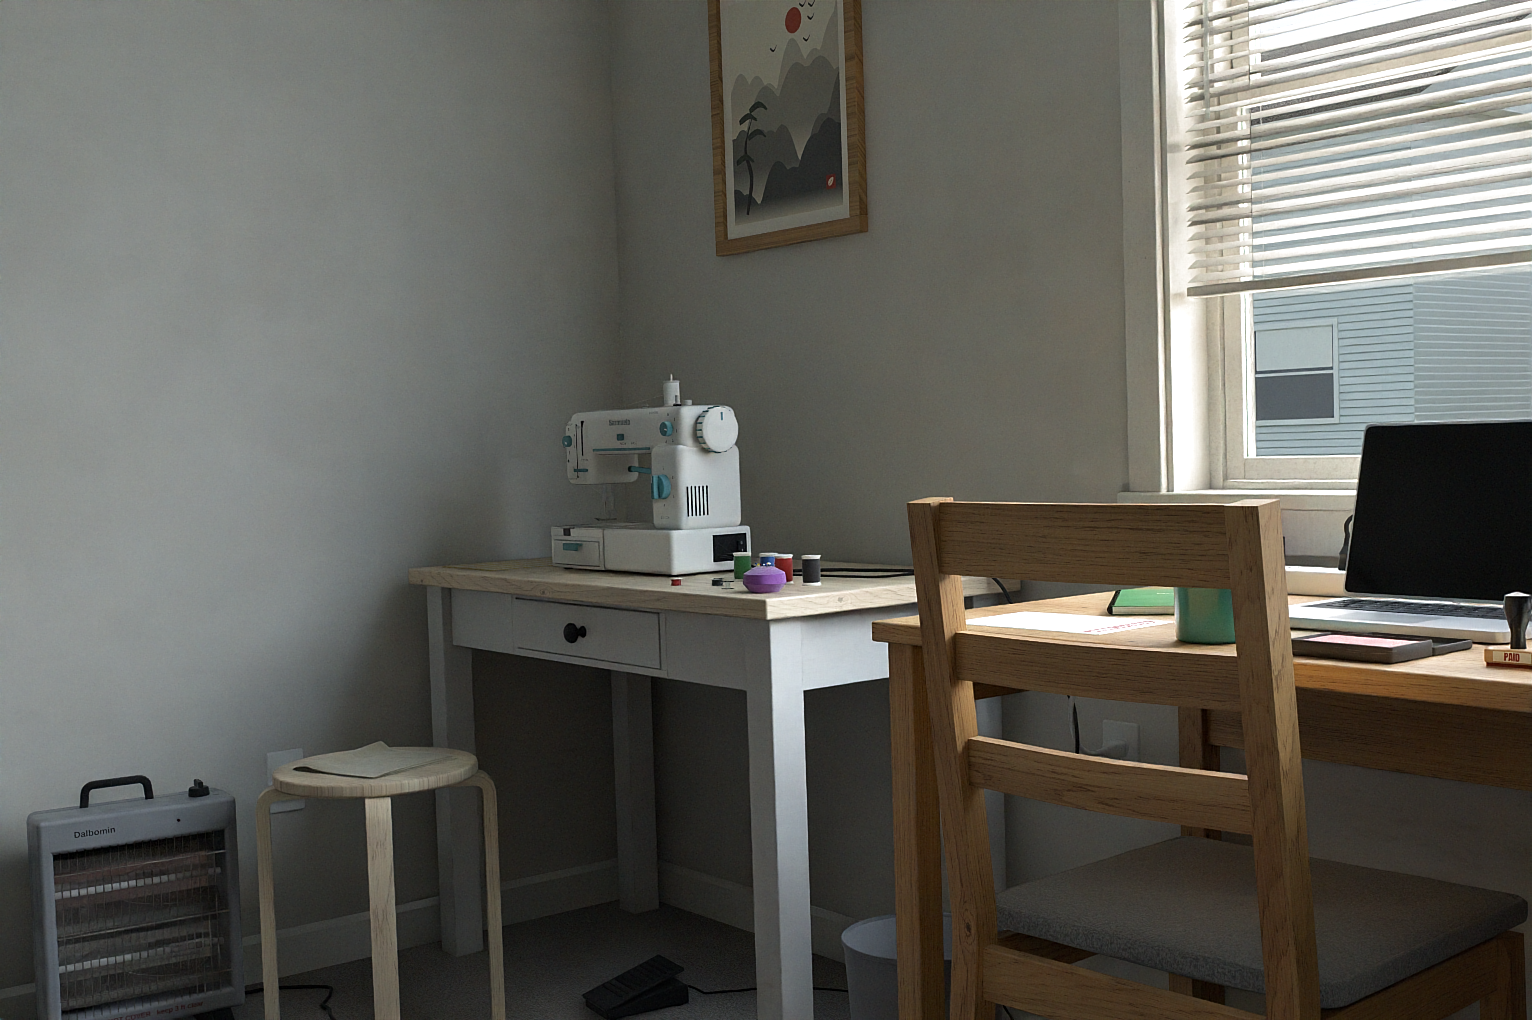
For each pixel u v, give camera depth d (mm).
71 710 2911
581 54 3523
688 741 3484
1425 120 2178
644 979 2901
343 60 3197
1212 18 2428
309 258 3162
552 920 3460
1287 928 1461
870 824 3056
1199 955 1585
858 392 3016
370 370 3243
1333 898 1729
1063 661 1592
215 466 3059
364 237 3230
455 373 3355
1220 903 1709
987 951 1744
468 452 3376
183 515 3025
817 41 3033
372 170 3238
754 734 2462
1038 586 2706
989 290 2753
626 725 3470
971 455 2806
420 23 3294
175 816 2777
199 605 3046
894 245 2922
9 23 2828
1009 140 2701
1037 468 2693
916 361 2895
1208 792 1510
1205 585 1465
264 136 3104
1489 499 1909
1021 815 2763
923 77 2844
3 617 2840
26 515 2860
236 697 3091
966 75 2766
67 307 2895
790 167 3111
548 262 3483
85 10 2904
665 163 3433
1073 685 1585
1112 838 2615
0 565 2835
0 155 2823
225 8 3055
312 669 3181
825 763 3145
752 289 3235
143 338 2975
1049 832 2717
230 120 3064
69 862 2693
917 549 1712
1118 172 2534
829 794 3141
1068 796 1616
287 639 3150
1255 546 1419
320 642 3190
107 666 2947
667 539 2815
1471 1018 2167
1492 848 2132
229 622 3081
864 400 3004
